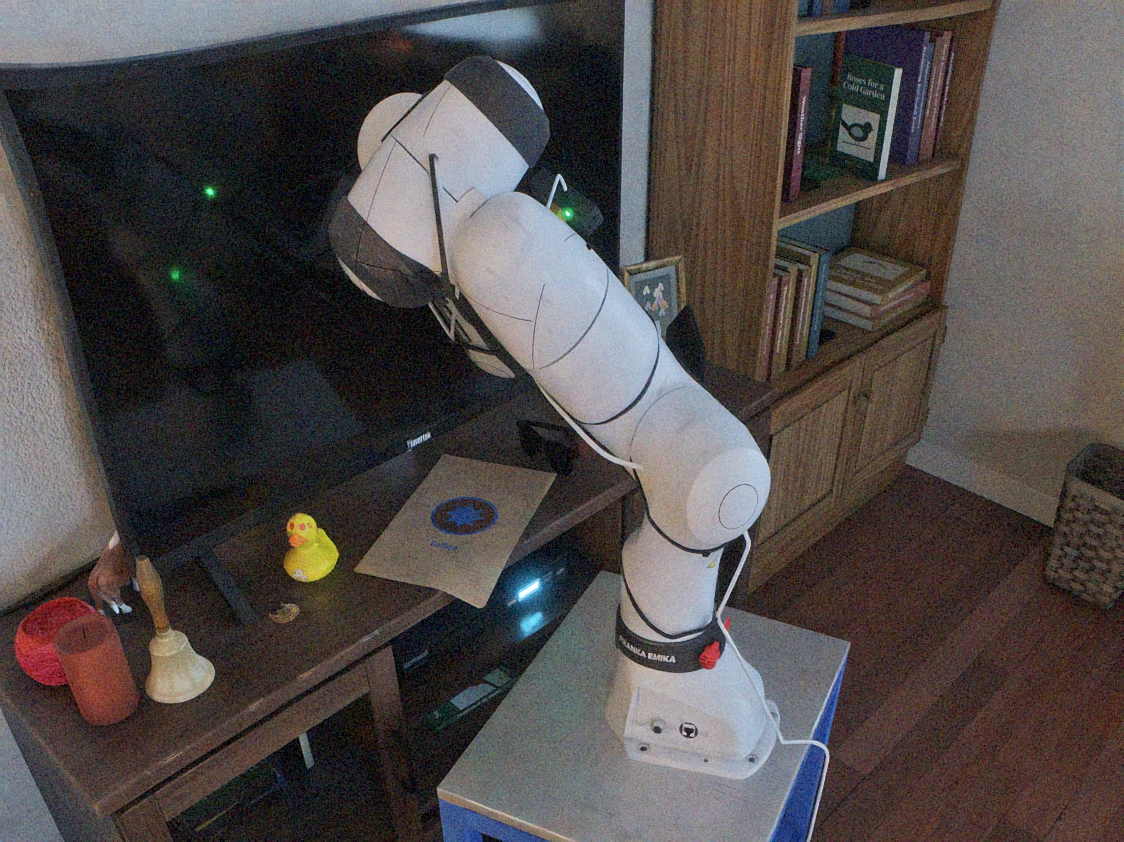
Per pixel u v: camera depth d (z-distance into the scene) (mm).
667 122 1723
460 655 1481
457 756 1580
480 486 1458
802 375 2063
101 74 859
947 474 2689
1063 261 2185
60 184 876
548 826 1091
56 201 881
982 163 2191
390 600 1265
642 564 1028
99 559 1210
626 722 1159
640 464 953
